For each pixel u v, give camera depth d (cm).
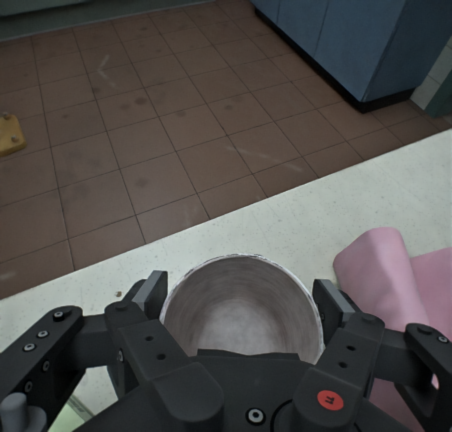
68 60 163.7
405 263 15.8
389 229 17.0
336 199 24.7
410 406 9.6
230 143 132.5
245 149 130.9
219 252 21.7
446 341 9.5
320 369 7.3
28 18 170.7
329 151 132.2
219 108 145.2
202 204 114.4
